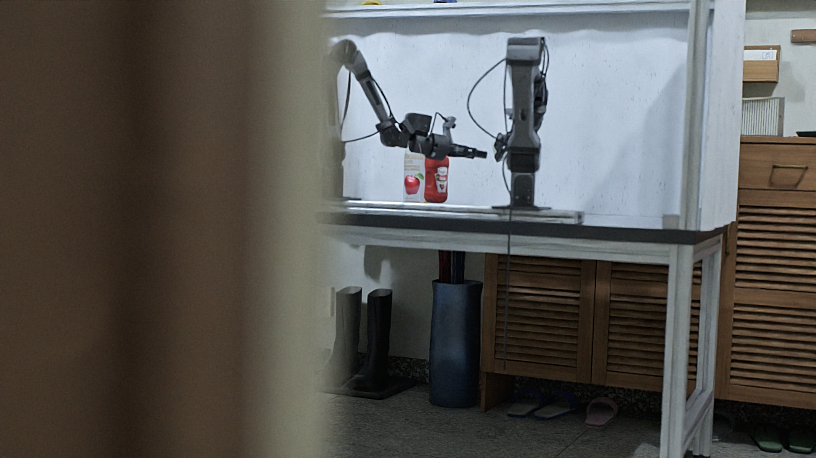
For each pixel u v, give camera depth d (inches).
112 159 9.20
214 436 10.19
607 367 140.53
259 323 11.57
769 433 139.46
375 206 111.81
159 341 9.49
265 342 11.71
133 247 9.53
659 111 129.32
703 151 127.79
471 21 138.49
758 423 138.97
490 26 137.49
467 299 150.15
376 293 166.84
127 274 9.47
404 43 142.18
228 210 10.90
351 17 142.37
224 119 10.74
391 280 168.84
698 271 135.38
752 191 132.05
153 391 9.54
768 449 132.30
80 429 9.02
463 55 139.06
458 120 139.84
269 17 11.41
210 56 9.78
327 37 13.42
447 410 149.44
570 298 142.52
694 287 135.39
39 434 8.57
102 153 9.08
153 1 9.37
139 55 9.46
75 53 8.71
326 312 13.74
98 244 9.10
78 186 8.83
